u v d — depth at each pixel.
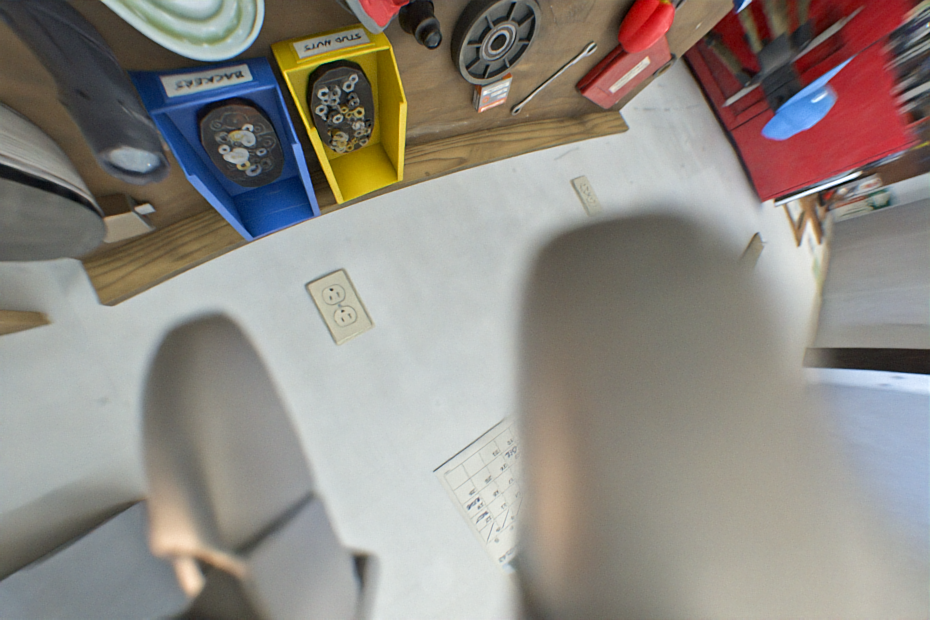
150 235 0.284
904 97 0.744
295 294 0.369
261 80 0.188
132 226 0.232
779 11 0.752
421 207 0.461
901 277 1.444
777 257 1.232
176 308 0.306
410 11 0.212
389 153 0.382
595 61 0.432
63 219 0.146
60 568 0.187
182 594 0.236
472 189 0.505
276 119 0.257
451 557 0.395
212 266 0.330
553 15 0.293
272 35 0.179
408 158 0.440
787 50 0.706
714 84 1.059
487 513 0.427
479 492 0.428
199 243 0.309
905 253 1.612
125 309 0.279
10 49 0.130
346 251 0.405
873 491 0.745
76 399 0.247
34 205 0.133
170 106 0.157
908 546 0.652
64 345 0.249
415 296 0.436
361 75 0.251
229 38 0.155
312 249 0.386
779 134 0.823
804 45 0.719
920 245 1.621
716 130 1.123
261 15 0.149
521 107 0.490
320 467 0.349
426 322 0.437
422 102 0.358
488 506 0.430
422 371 0.424
